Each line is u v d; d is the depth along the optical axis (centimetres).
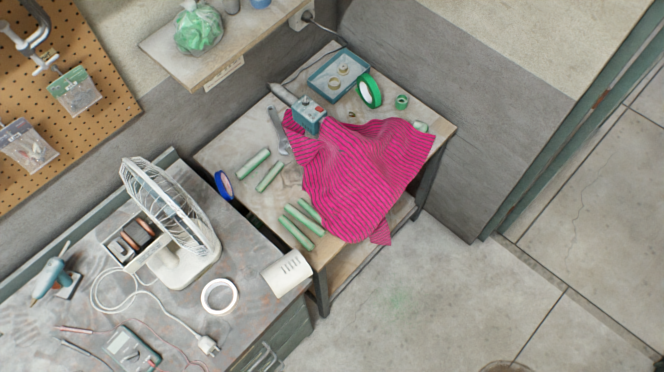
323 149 158.8
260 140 165.1
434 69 160.3
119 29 112.6
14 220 125.3
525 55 129.9
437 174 206.5
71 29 101.1
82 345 131.2
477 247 231.5
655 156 251.3
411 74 171.0
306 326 184.4
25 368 129.0
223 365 128.5
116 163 140.2
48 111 109.3
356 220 151.6
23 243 132.8
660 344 211.8
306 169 159.5
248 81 163.4
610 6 105.0
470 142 174.1
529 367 208.3
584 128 153.1
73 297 136.8
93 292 137.4
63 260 129.6
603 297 220.7
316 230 148.4
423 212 239.7
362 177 150.9
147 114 137.0
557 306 219.2
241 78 159.4
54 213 134.3
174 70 115.2
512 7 122.5
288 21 158.6
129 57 119.8
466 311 218.7
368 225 151.5
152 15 117.0
